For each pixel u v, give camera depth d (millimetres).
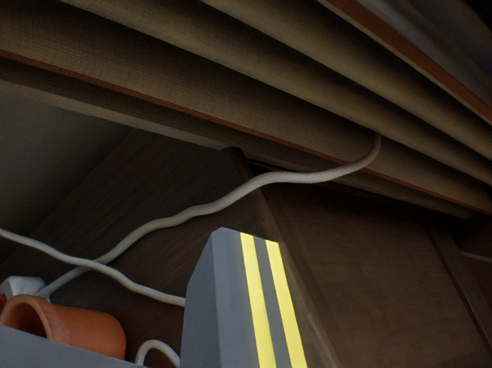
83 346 444
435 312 644
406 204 753
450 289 720
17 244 721
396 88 467
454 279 739
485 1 916
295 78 425
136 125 389
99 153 635
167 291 469
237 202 439
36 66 296
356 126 570
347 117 495
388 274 608
